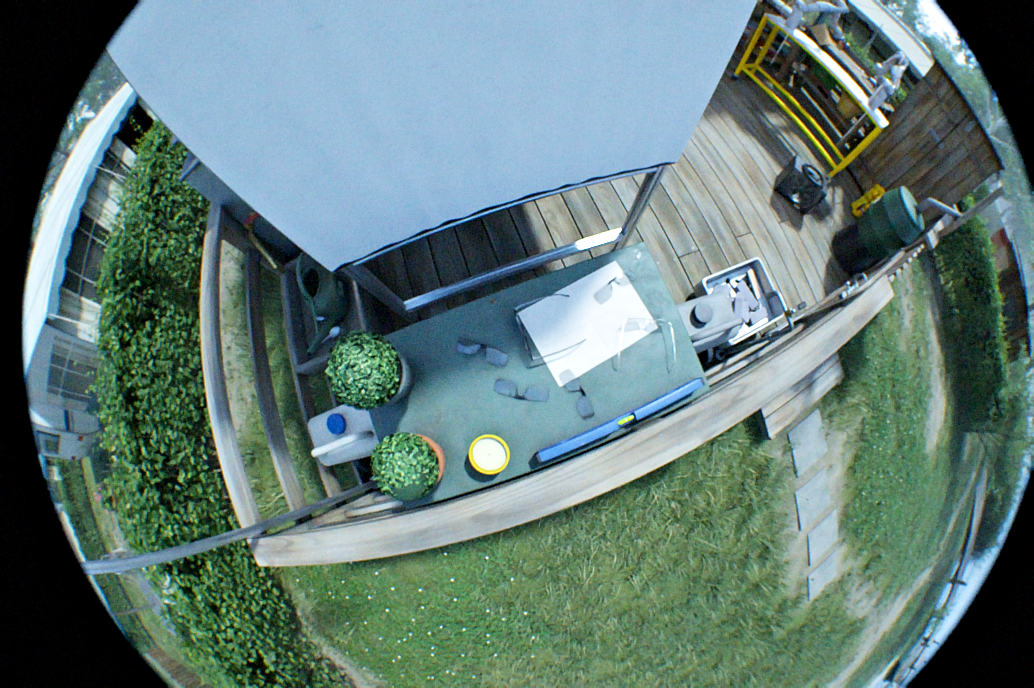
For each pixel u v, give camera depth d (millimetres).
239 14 152
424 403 844
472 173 759
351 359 595
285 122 388
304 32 257
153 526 688
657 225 1783
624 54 514
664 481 1917
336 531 614
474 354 874
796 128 2079
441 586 1748
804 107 2190
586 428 837
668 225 1784
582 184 1002
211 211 809
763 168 1925
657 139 833
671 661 1601
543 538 1852
